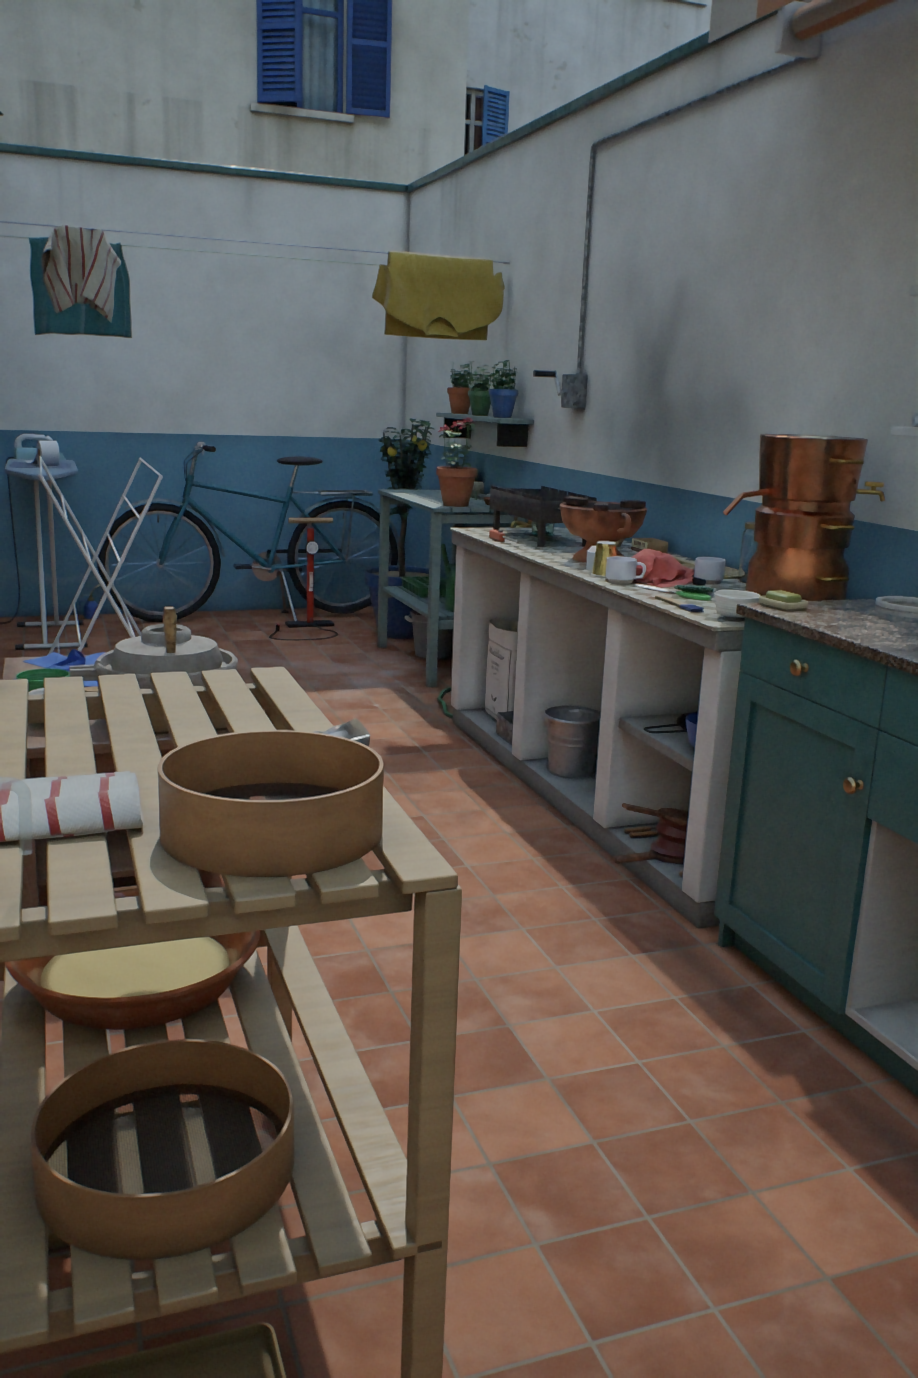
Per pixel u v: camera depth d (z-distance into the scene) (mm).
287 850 1120
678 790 3344
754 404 3377
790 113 3145
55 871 1118
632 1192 1896
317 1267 1220
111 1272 1194
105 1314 1140
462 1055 2268
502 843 3340
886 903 2269
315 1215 1287
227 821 1110
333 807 1132
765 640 2484
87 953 1799
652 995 2524
